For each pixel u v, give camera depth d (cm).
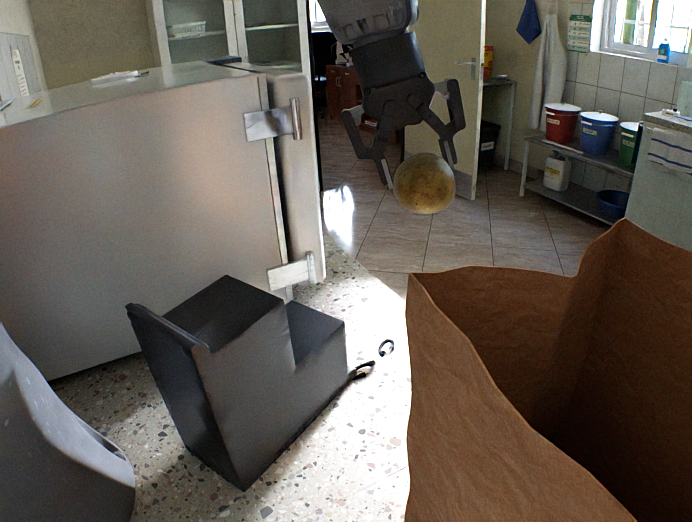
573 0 288.9
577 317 28.4
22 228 50.6
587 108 311.6
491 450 17.2
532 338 24.3
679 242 224.0
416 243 286.7
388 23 42.6
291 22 279.0
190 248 64.0
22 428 33.7
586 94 308.2
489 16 364.5
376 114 49.5
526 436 13.5
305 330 55.3
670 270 23.5
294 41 283.5
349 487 48.6
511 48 356.8
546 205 331.7
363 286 84.5
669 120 207.9
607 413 30.4
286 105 62.1
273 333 44.8
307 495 47.9
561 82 316.8
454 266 260.7
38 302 55.5
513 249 275.1
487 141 392.5
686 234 218.9
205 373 38.0
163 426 56.7
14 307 53.9
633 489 28.8
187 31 243.3
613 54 281.0
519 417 13.7
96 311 60.6
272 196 67.1
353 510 46.1
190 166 58.9
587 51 294.0
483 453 18.2
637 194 240.5
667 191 222.6
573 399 33.6
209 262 66.5
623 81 277.7
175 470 50.6
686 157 199.1
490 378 15.2
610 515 10.8
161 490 48.0
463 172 338.1
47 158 48.9
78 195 52.8
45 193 50.5
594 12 278.4
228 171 61.9
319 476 50.1
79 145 50.3
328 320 56.8
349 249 283.4
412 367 24.0
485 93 401.4
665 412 25.5
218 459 47.0
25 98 71.9
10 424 32.3
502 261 263.2
